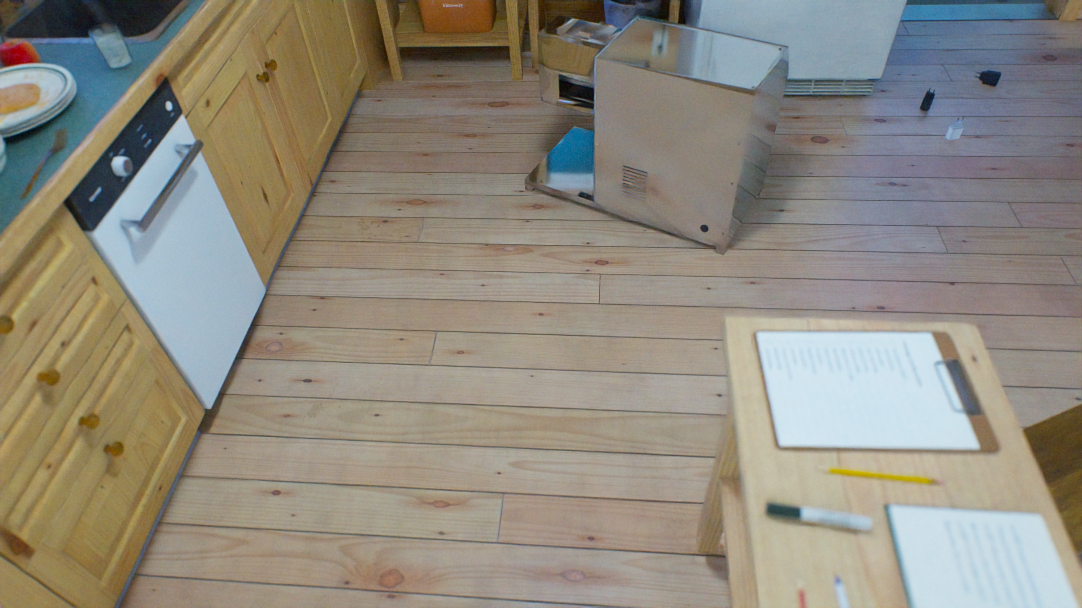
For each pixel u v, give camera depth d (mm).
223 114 2003
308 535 1806
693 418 1983
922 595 888
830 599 901
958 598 883
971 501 979
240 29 2072
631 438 1950
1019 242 2384
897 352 1151
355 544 1784
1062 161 2660
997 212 2489
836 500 990
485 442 1965
